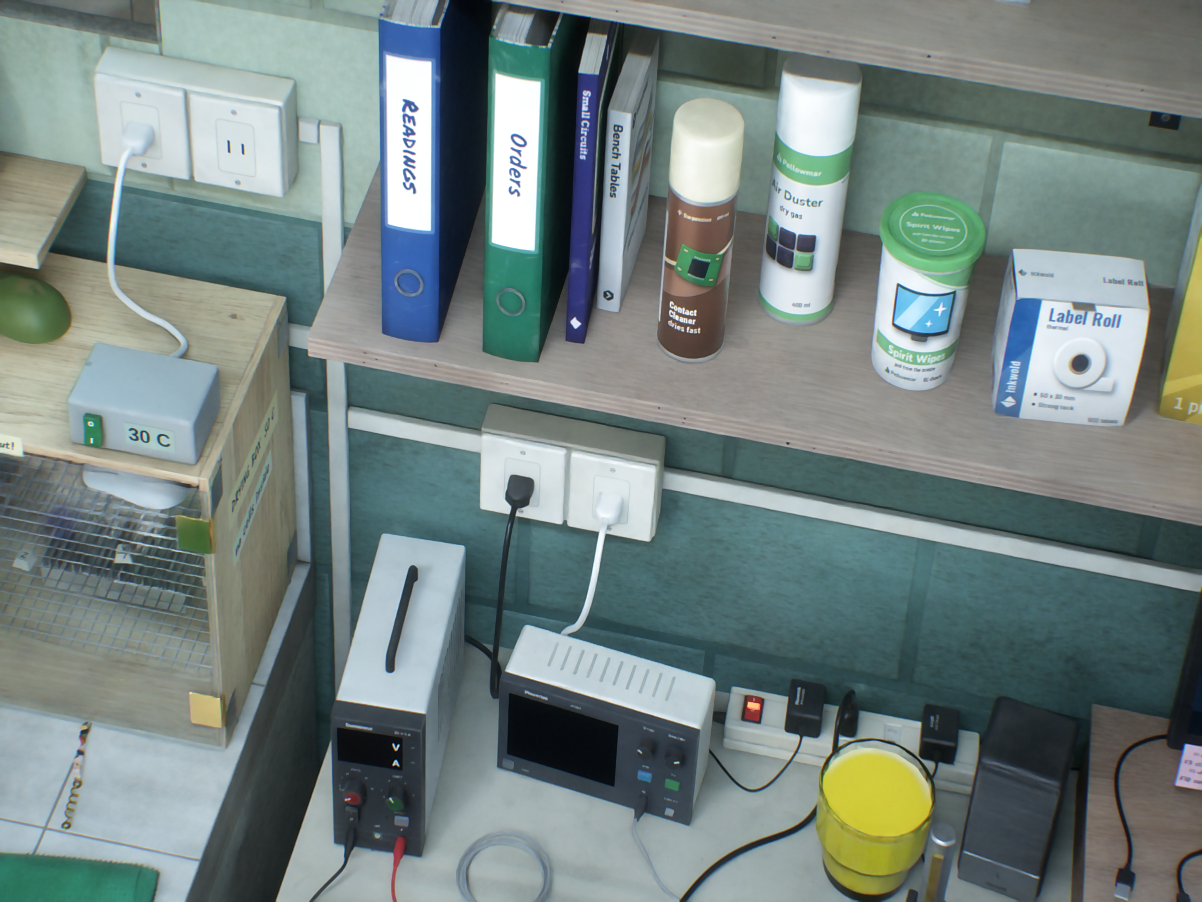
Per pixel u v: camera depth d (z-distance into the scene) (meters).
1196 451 1.928
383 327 1.975
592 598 2.276
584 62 1.838
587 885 2.292
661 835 2.338
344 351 1.972
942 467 1.915
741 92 2.051
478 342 1.977
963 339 2.011
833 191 1.937
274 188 2.153
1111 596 2.292
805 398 1.950
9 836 2.211
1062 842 2.358
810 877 2.312
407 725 2.196
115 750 2.286
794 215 1.949
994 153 2.036
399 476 2.391
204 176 2.161
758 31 1.753
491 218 1.887
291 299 2.286
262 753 2.379
